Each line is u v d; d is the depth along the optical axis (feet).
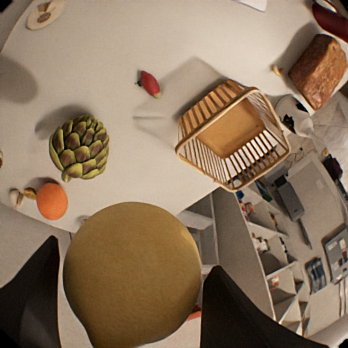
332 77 0.618
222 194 3.514
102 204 1.419
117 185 1.276
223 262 2.903
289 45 0.650
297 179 6.498
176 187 1.420
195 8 0.509
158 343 1.571
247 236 2.806
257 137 1.172
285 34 0.595
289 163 6.563
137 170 1.202
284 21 0.523
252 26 0.583
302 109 0.847
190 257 0.200
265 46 0.673
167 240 0.192
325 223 4.877
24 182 1.037
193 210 3.447
